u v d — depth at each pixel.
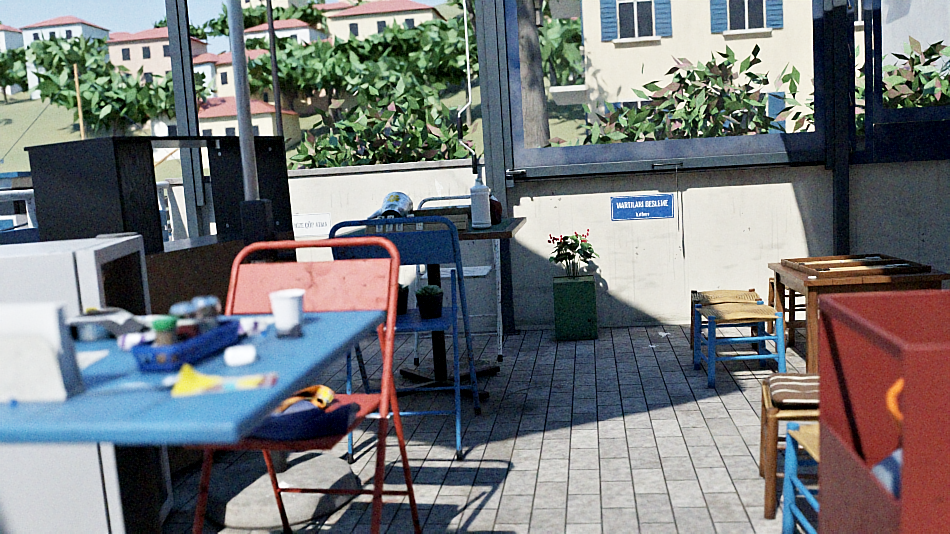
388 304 1.971
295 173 4.952
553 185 4.780
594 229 4.784
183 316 1.233
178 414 0.956
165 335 1.185
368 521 2.361
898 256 4.586
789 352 3.985
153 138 2.682
